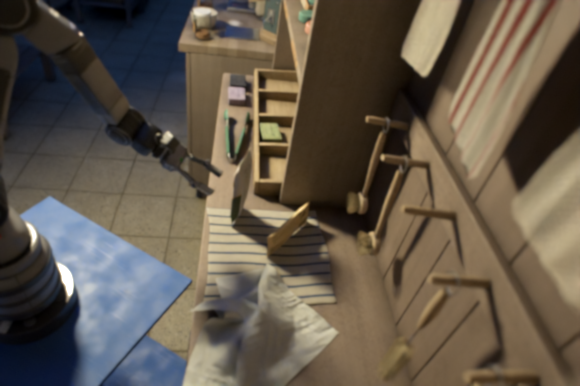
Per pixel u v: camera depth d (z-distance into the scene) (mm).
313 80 786
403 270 774
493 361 494
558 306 401
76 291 933
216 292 789
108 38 3630
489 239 505
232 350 679
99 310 918
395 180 682
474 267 521
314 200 1009
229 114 1293
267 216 970
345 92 809
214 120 1876
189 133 1917
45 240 829
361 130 875
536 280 434
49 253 814
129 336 883
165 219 2079
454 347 582
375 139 894
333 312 797
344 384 689
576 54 397
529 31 372
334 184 977
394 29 727
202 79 1732
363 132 879
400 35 735
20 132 2429
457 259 593
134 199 2151
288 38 1414
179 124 2747
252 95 1409
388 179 880
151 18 4147
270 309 742
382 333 777
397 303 790
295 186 973
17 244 728
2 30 516
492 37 431
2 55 540
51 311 850
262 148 1122
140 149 758
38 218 1091
